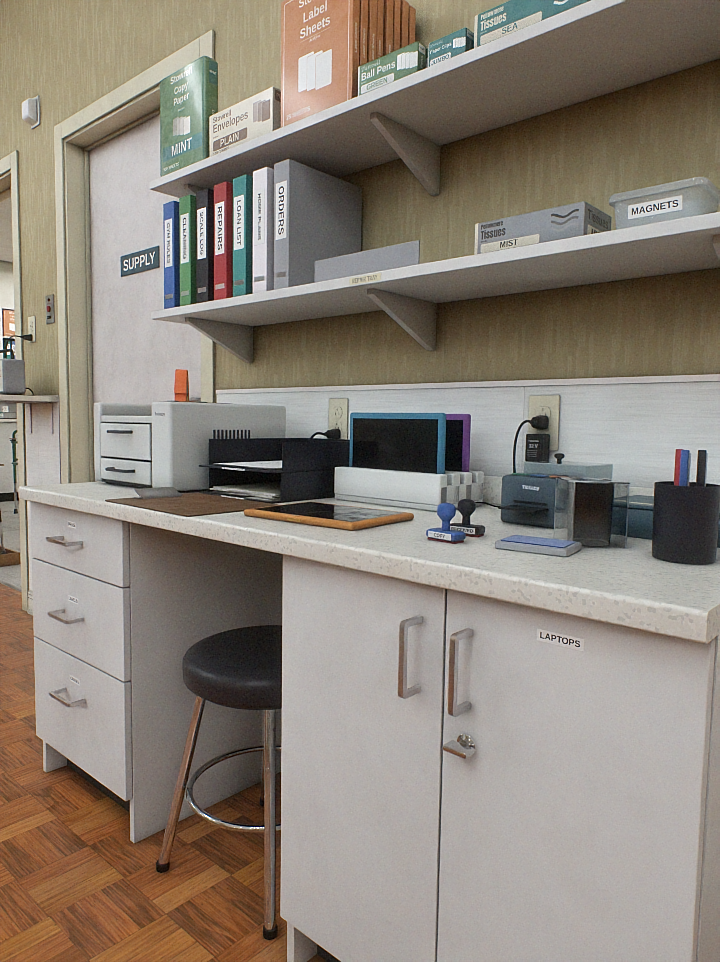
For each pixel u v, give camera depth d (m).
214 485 1.637
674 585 0.758
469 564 0.852
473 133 1.516
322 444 1.539
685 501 0.869
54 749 1.809
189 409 1.610
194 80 1.796
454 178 1.567
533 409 1.451
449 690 0.842
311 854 1.088
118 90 2.486
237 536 1.129
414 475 1.378
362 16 1.447
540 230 1.195
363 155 1.651
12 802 1.657
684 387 1.252
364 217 1.753
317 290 1.501
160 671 1.524
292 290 1.554
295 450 1.476
